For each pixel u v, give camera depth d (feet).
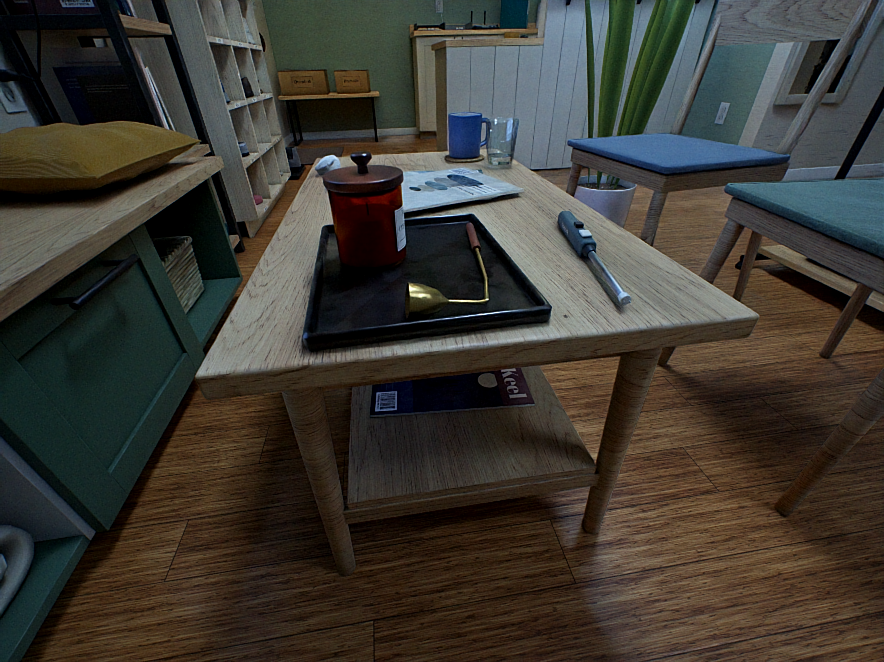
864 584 1.850
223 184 4.923
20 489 1.650
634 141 3.719
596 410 2.810
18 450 1.575
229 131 5.037
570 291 1.315
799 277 4.427
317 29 12.220
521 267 1.478
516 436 1.941
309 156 11.033
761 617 1.750
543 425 1.996
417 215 2.020
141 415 2.310
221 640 1.724
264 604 1.836
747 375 3.083
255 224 6.030
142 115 3.490
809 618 1.743
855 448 2.490
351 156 1.305
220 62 5.370
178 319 2.767
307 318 1.111
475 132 3.000
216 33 5.194
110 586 1.916
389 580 1.910
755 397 2.882
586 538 2.057
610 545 2.025
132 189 2.614
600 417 2.754
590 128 4.925
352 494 1.698
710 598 1.816
